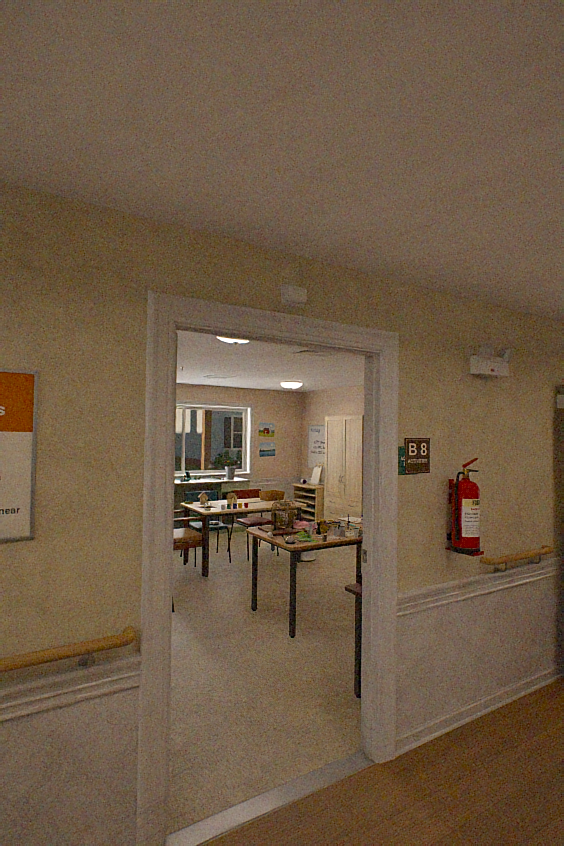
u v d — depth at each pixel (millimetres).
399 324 2446
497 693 2821
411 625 2458
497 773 2265
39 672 1557
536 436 3086
